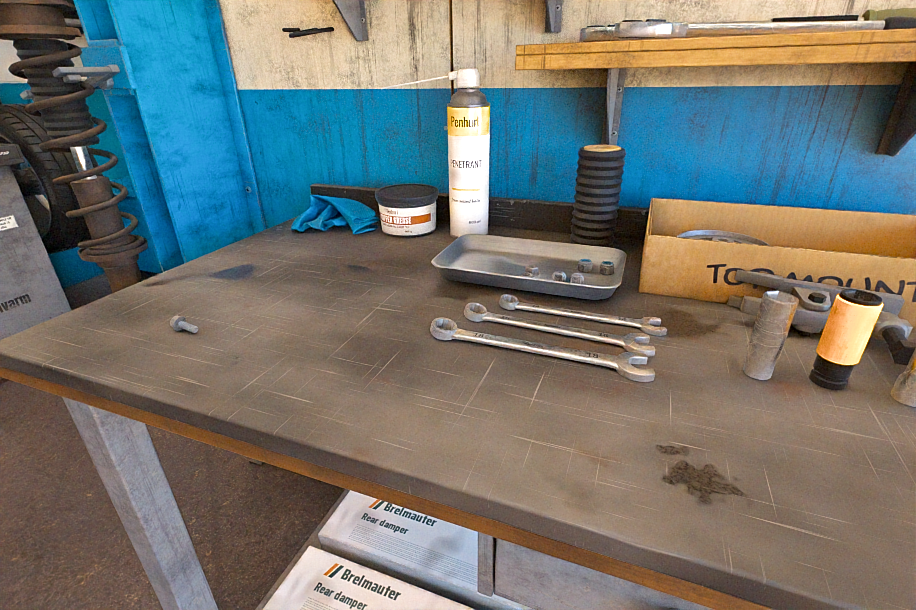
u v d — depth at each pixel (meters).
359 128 0.918
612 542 0.294
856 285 0.506
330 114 0.928
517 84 0.780
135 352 0.494
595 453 0.352
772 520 0.298
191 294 0.620
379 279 0.651
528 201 0.813
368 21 0.826
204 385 0.439
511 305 0.555
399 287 0.626
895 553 0.277
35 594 1.193
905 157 0.640
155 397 0.425
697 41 0.549
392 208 0.784
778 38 0.522
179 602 0.709
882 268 0.491
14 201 1.973
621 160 0.662
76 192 0.799
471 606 0.864
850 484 0.322
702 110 0.702
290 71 0.921
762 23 0.556
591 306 0.566
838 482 0.324
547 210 0.805
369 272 0.674
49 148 0.751
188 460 1.591
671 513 0.304
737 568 0.271
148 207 0.955
